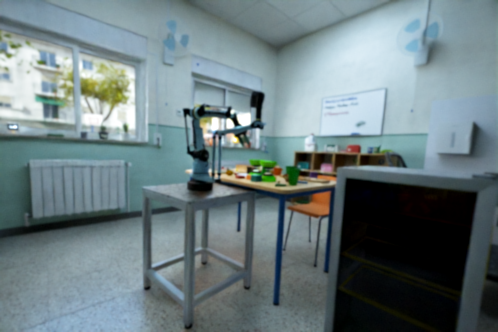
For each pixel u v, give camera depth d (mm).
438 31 2527
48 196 2210
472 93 2345
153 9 2770
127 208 2819
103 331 1099
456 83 2433
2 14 1975
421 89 2661
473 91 2339
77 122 2479
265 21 3434
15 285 1420
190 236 1078
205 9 3203
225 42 3499
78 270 1619
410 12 2711
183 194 1206
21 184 2167
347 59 3293
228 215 3149
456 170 2461
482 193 679
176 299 1180
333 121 3472
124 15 2576
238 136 1628
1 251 1848
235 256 1937
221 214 3184
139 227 2532
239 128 1102
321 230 2694
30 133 2250
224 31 3466
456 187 719
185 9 3031
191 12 3090
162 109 2972
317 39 3638
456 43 2421
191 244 1096
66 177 2287
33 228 2249
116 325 1139
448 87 2483
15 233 2167
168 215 3029
